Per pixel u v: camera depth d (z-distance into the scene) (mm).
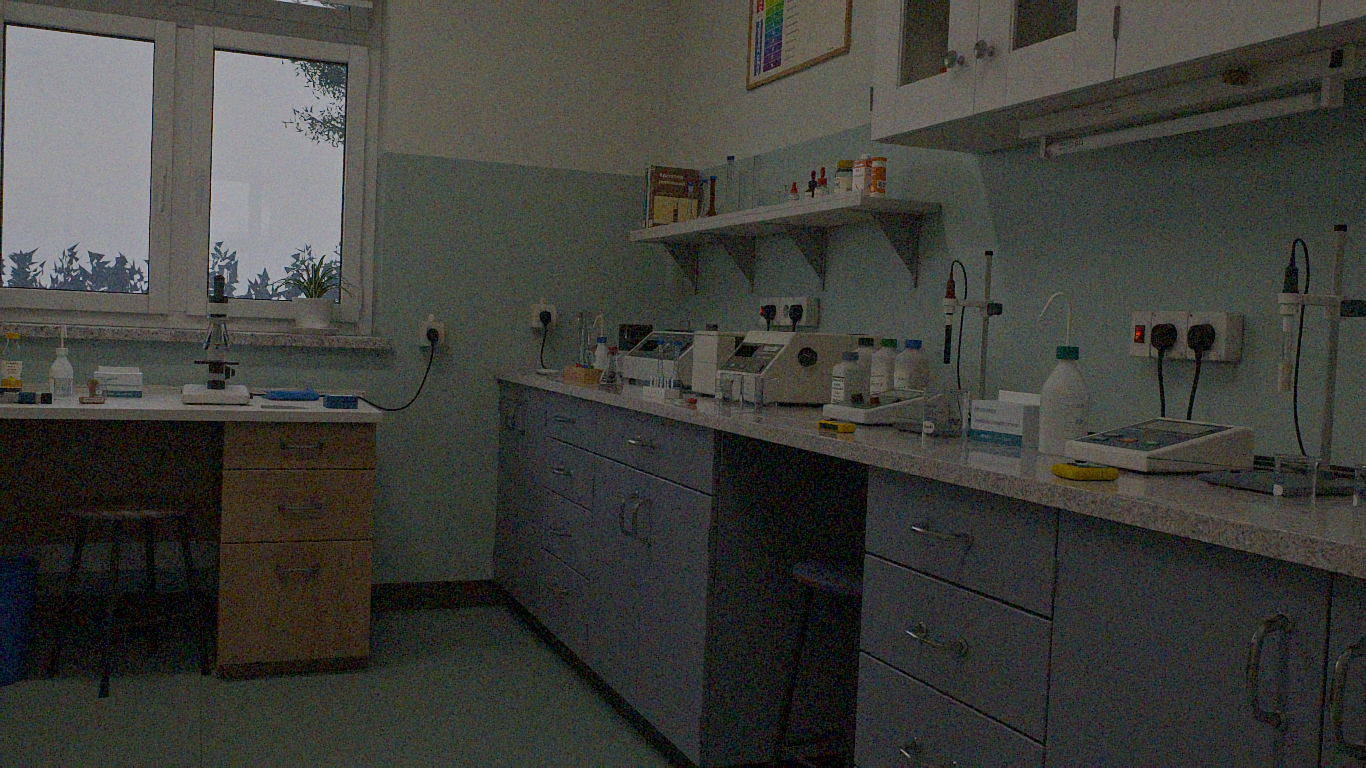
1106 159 2311
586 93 4336
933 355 2839
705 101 4176
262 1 4086
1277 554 1163
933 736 1728
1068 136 2414
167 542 3771
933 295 2845
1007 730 1572
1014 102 2131
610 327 4420
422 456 4183
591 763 2798
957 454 1797
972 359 2695
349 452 3371
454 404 4216
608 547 3107
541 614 3689
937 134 2464
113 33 3923
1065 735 1468
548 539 3637
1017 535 1563
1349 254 1816
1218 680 1251
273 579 3312
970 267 2711
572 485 3419
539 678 3452
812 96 3439
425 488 4193
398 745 2860
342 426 3359
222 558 3258
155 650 3522
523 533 3916
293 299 4019
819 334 2846
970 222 2715
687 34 4349
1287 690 1172
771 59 3681
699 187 4207
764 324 3600
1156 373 2176
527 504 3878
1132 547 1371
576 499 3379
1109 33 1911
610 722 3095
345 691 3254
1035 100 2089
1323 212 1860
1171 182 2154
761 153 3745
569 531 3424
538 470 3763
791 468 2564
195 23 4031
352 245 4244
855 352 2538
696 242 4113
